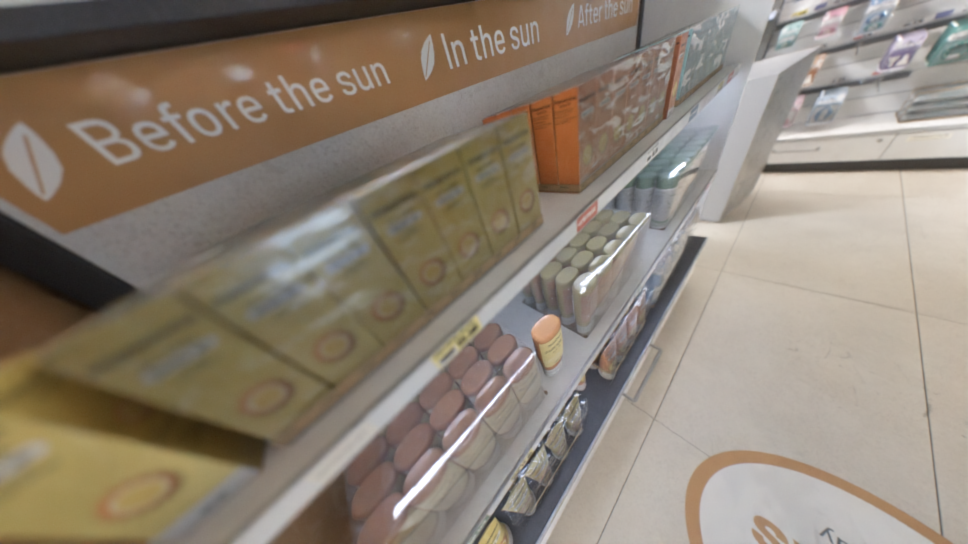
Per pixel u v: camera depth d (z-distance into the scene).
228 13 0.223
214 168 0.273
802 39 1.420
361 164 0.372
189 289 0.113
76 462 0.107
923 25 1.154
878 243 1.029
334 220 0.144
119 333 0.103
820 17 1.342
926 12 1.145
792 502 0.597
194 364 0.122
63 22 0.177
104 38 0.195
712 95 0.554
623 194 0.697
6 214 0.205
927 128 1.162
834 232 1.139
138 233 0.253
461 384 0.347
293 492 0.151
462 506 0.345
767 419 0.725
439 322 0.223
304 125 0.313
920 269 0.900
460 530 0.327
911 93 1.245
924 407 0.644
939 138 1.155
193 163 0.262
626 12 0.710
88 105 0.213
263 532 0.146
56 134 0.208
